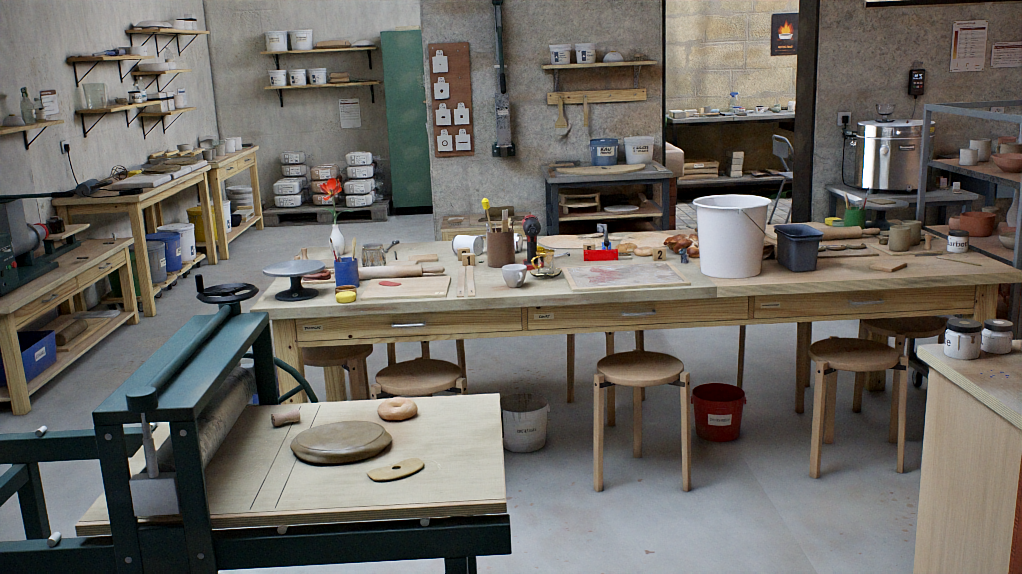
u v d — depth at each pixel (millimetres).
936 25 5518
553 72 5513
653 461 3649
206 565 1595
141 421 1525
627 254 3633
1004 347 2072
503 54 5479
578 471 3592
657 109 5589
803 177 5828
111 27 6876
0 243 4570
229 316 2042
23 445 2075
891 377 4420
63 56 6054
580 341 5150
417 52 8868
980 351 2100
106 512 1631
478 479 1695
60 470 3801
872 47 5539
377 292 3265
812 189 5745
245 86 9426
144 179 6277
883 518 3151
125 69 7106
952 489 2054
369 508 1607
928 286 3222
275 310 3165
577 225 5636
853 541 3017
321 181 9125
